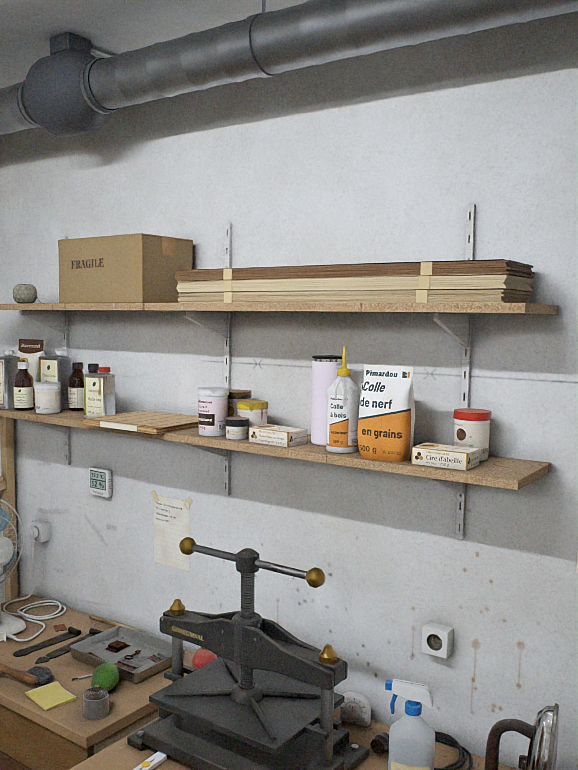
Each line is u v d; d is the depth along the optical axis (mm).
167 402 2235
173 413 2183
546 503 1607
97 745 1793
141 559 2346
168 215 2182
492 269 1442
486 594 1699
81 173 2387
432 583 1776
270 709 1652
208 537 2177
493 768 1543
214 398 1867
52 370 2367
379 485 1841
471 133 1647
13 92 2087
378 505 1846
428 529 1773
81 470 2483
